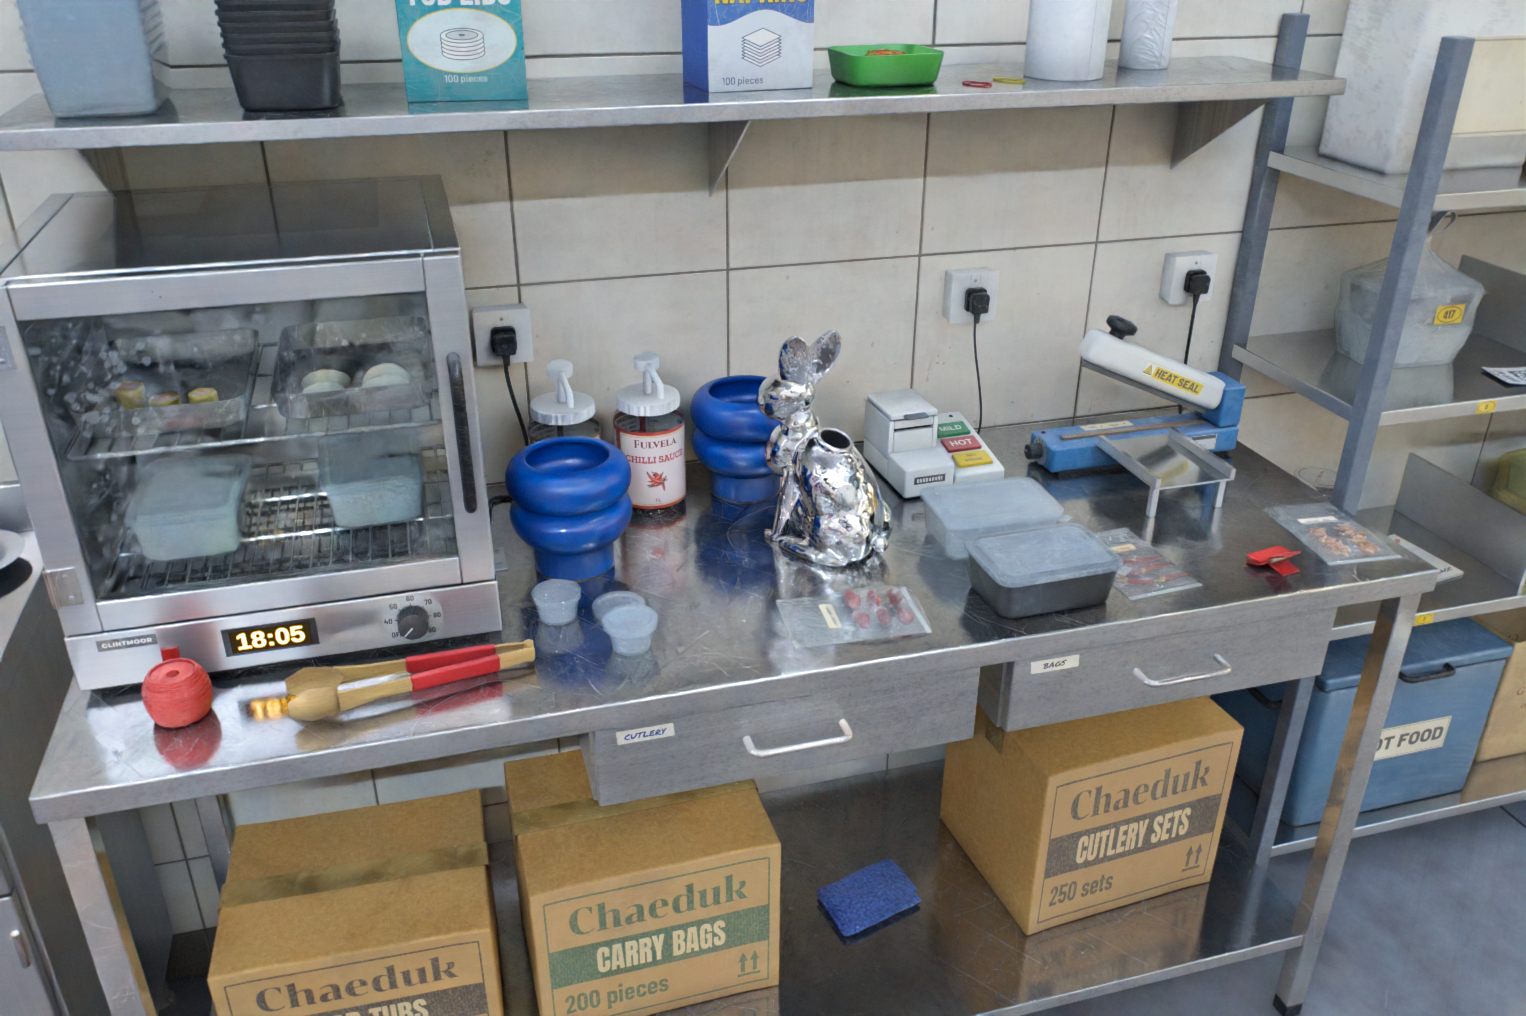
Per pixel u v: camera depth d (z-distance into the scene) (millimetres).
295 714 1317
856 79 1555
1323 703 2131
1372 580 1623
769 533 1708
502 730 1340
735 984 1840
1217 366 2150
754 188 1776
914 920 1986
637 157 1709
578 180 1700
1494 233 2193
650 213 1749
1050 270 1972
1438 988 2104
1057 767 1830
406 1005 1668
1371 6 1785
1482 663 2203
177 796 1263
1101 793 1871
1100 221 1959
